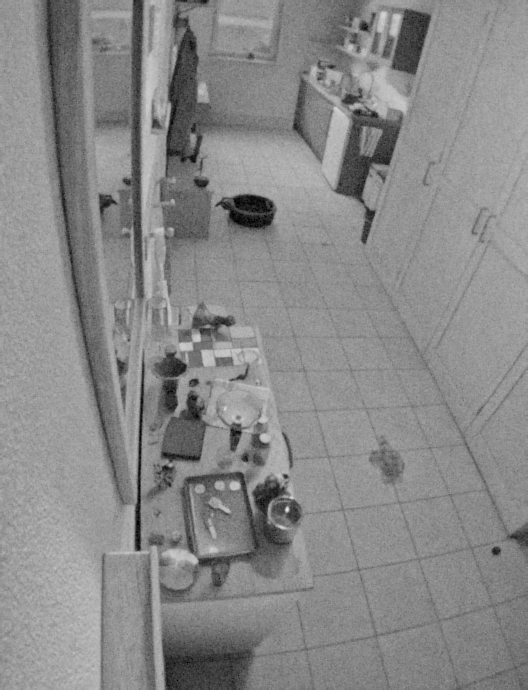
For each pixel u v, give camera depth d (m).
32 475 0.270
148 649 0.431
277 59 5.593
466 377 2.414
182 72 2.623
